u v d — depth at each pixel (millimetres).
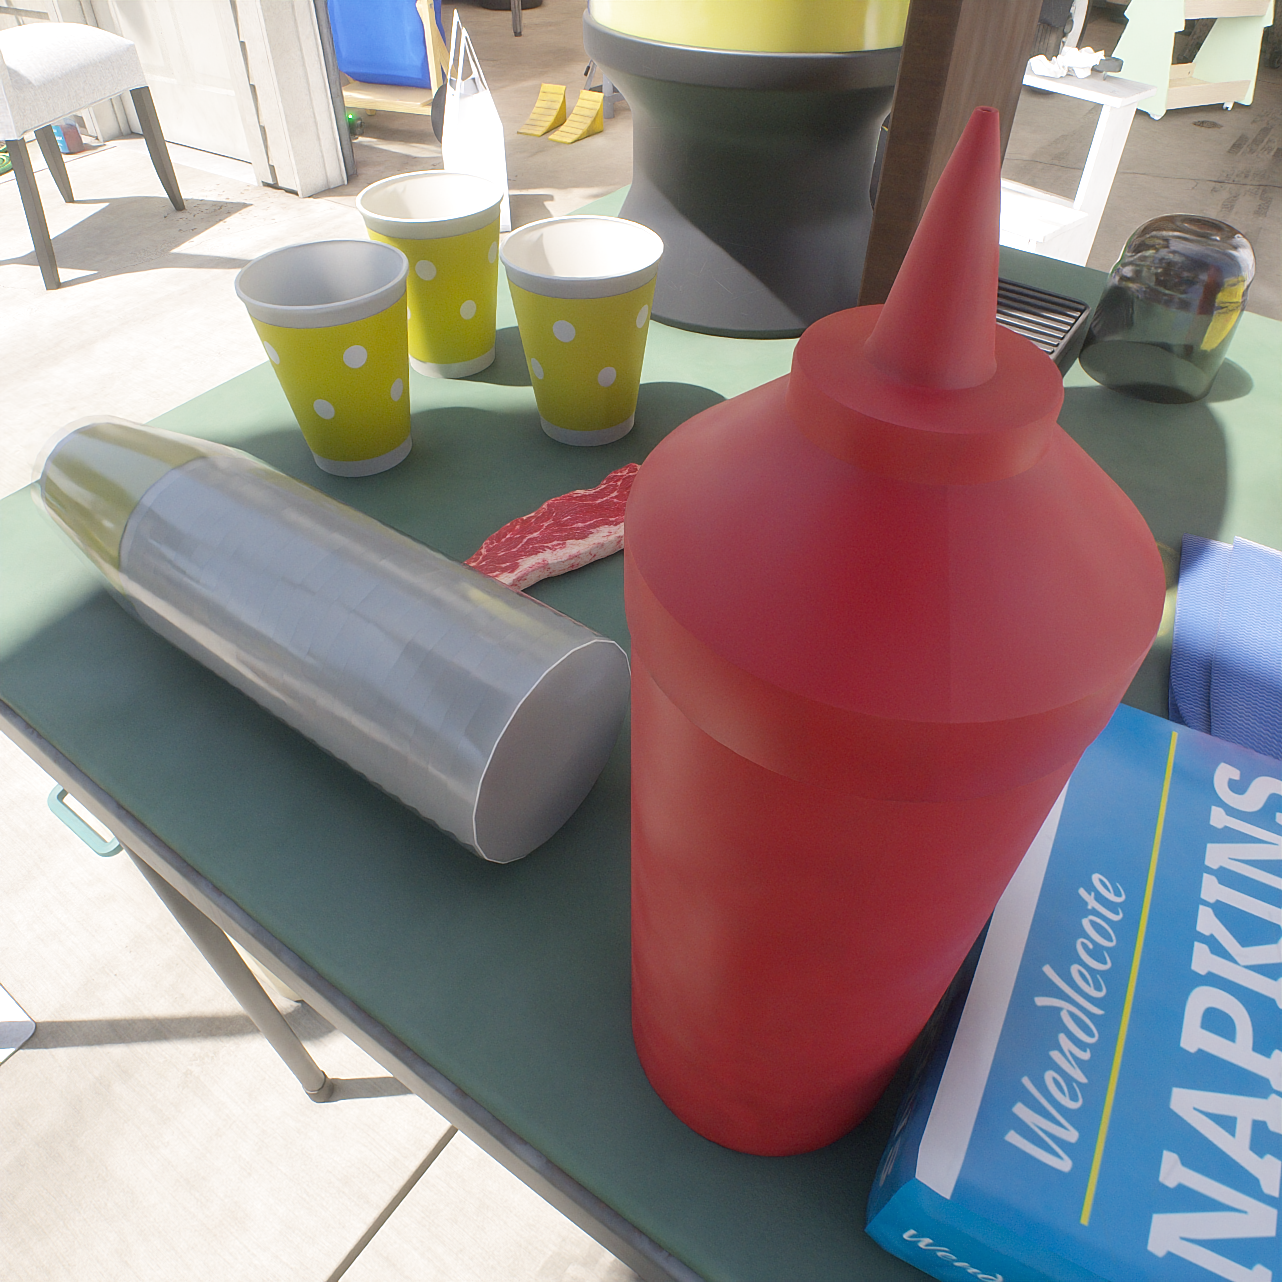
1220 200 2856
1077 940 217
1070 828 240
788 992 165
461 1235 825
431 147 3082
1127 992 208
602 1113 246
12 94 2058
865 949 150
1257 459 479
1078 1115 188
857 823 125
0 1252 798
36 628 378
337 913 288
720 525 120
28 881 1078
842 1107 214
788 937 151
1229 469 472
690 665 121
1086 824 241
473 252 475
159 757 331
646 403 509
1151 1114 188
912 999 173
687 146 518
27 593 393
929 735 109
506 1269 806
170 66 2906
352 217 2611
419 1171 875
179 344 2054
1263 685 351
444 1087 257
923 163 253
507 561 396
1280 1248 169
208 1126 887
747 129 493
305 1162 866
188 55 2823
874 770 115
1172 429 499
